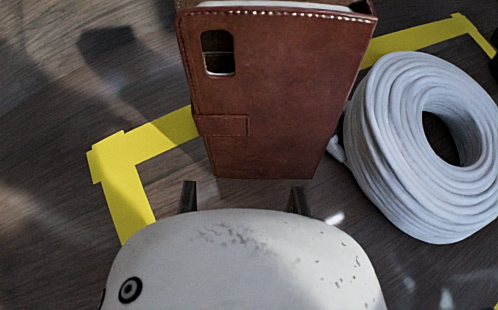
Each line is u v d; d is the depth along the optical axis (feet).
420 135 0.656
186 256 0.193
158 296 0.169
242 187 0.788
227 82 0.455
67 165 0.816
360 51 0.382
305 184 0.790
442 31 1.096
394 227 0.732
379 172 0.631
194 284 0.174
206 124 0.552
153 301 0.166
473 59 1.030
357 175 0.730
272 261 0.190
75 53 0.935
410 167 0.614
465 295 0.625
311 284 0.180
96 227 0.736
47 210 0.751
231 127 0.560
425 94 0.713
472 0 1.291
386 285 0.665
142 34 1.041
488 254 0.672
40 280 0.655
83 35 0.895
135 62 0.987
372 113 0.653
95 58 1.009
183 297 0.166
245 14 0.337
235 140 0.616
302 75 0.435
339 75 0.430
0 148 0.846
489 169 0.604
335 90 0.462
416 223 0.612
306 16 0.335
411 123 0.661
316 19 0.339
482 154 0.629
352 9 0.368
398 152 0.627
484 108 0.682
